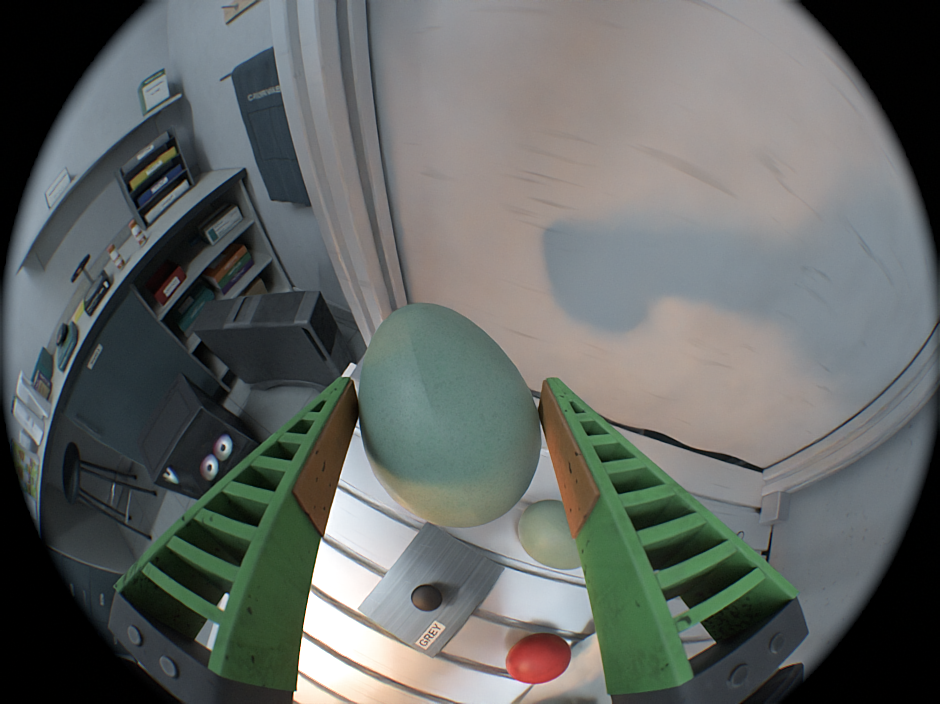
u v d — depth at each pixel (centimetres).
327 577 21.8
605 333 23.2
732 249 12.8
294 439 6.3
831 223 7.0
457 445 7.2
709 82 7.0
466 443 7.3
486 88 12.1
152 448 60.4
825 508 13.0
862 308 7.6
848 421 13.1
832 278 9.0
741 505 25.0
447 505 7.4
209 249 96.9
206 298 102.5
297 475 5.3
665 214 13.9
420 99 14.0
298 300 93.4
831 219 6.9
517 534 25.6
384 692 14.3
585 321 23.2
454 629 19.3
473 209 19.1
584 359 26.8
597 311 21.8
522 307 24.4
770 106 5.7
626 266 17.8
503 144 14.6
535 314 24.4
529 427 8.4
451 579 22.3
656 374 23.6
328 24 7.7
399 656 17.5
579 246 18.0
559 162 14.1
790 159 6.8
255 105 53.1
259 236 117.2
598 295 20.6
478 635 19.4
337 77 10.7
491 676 16.4
